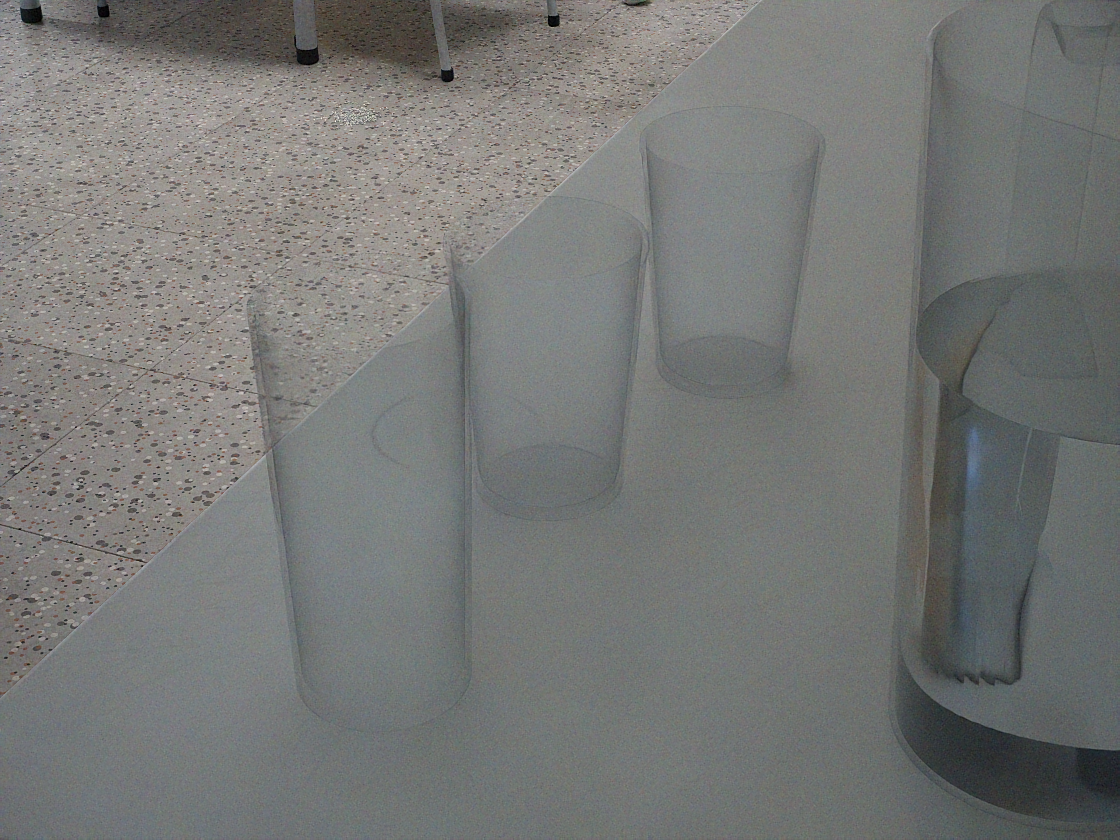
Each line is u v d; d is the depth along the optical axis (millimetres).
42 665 627
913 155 993
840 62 1113
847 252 893
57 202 3181
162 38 3882
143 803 569
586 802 568
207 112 3528
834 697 610
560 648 633
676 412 766
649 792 572
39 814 565
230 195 3201
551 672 622
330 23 3956
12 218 3127
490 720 601
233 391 2628
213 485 2420
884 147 1002
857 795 570
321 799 570
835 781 576
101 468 2457
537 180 3247
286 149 3372
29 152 3368
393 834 557
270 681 619
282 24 3952
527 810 565
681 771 580
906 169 977
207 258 2992
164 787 575
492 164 3308
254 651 633
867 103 1057
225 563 677
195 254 3005
